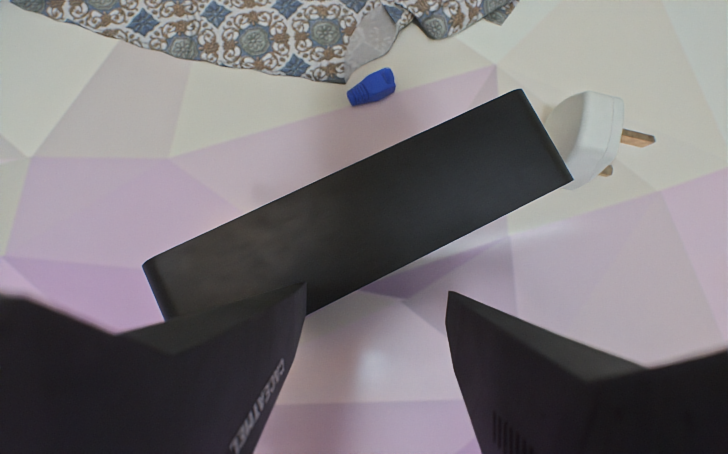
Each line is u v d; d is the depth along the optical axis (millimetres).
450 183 125
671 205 235
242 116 229
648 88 246
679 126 243
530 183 127
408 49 241
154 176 220
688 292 228
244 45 233
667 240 232
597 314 223
